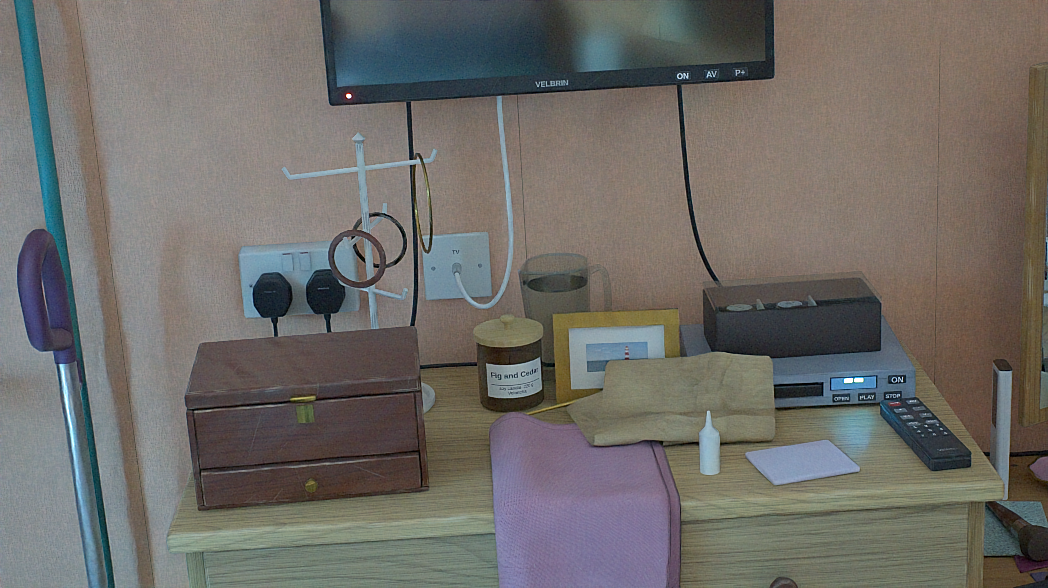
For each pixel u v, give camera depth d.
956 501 1.853
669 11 2.057
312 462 1.882
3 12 2.146
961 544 1.884
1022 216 2.263
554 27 2.058
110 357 2.284
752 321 2.091
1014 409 2.344
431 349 2.294
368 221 2.081
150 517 2.354
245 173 2.216
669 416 1.984
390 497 1.897
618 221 2.249
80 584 2.381
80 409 2.158
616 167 2.228
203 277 2.255
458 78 2.073
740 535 1.873
